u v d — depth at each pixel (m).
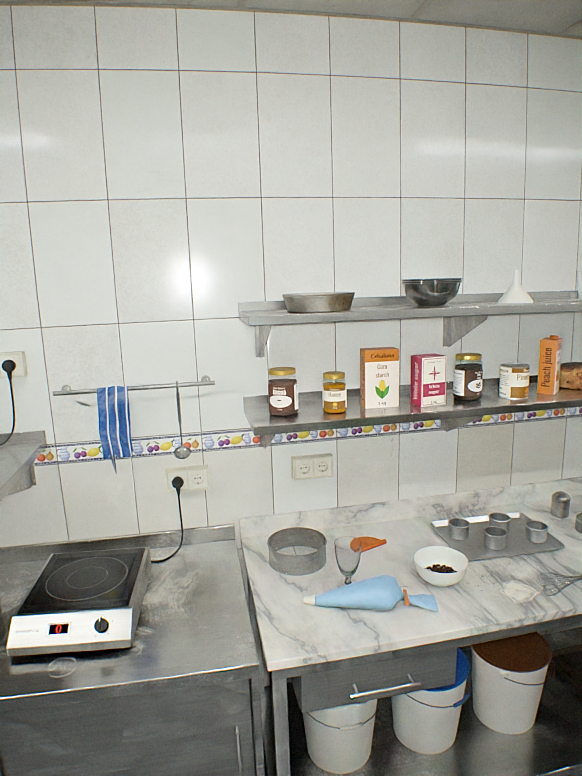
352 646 1.365
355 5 1.643
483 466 2.150
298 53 1.712
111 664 1.319
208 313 1.822
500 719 1.810
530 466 2.195
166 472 1.861
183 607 1.558
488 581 1.632
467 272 1.974
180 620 1.496
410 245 1.912
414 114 1.823
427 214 1.901
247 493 1.977
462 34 1.799
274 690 1.379
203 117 1.697
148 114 1.664
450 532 1.912
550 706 1.929
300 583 1.668
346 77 1.756
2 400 1.747
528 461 2.188
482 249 1.968
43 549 1.840
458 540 1.894
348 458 2.027
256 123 1.731
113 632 1.365
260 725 1.387
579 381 1.934
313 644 1.379
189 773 1.410
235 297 1.829
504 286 2.014
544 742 1.771
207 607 1.555
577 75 1.907
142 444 1.867
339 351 1.938
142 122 1.665
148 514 1.920
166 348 1.819
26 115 1.596
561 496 2.023
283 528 1.997
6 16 1.530
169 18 1.618
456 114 1.850
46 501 1.840
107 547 1.883
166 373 1.835
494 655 1.813
